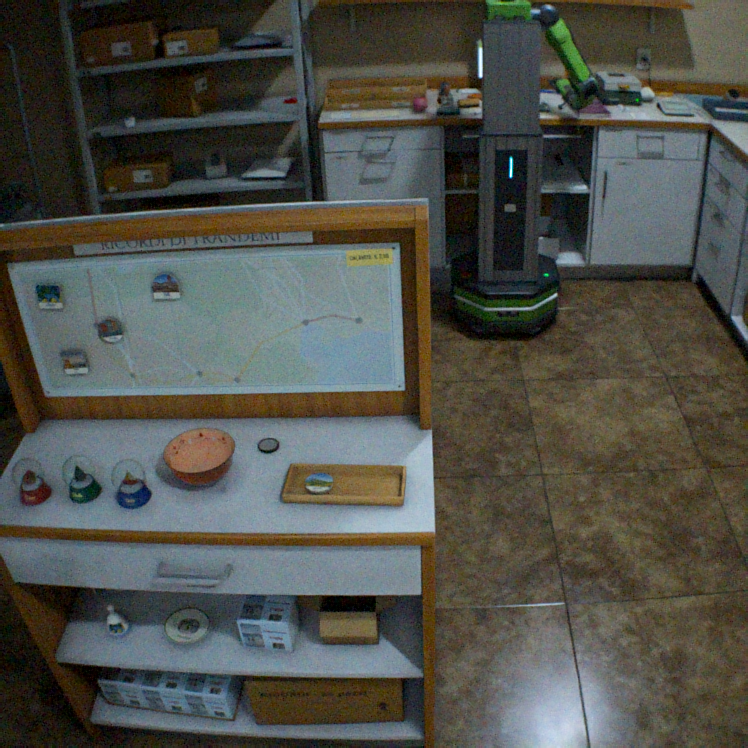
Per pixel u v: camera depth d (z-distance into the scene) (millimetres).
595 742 1953
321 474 1612
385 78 4144
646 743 1931
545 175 4049
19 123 4293
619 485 2820
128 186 4081
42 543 1546
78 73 3705
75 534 1508
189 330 1679
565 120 3637
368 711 1913
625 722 1997
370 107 3850
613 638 2249
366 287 1615
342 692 1863
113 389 1770
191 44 3673
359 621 1757
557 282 3642
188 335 1686
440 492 2844
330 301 1634
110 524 1523
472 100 3803
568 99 3531
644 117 3660
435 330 3787
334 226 1487
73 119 4288
